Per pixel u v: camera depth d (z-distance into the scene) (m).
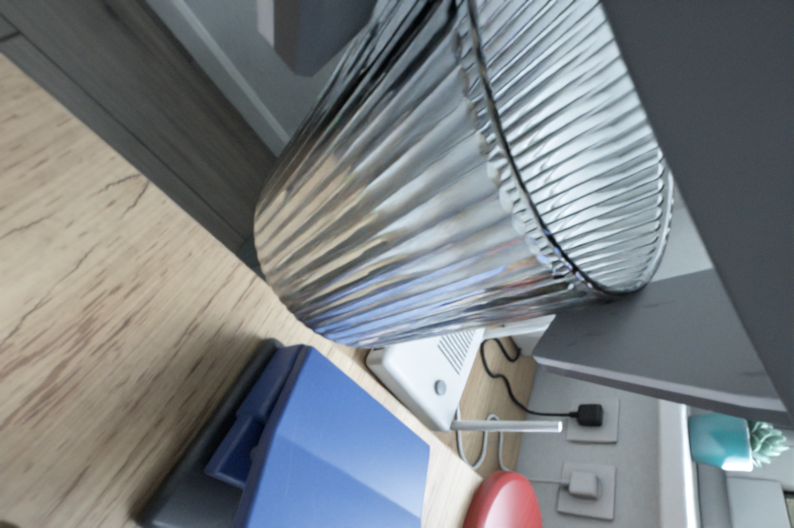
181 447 0.168
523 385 0.723
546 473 0.657
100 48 0.774
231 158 0.944
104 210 0.155
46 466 0.137
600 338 0.087
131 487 0.154
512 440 0.666
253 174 0.985
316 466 0.157
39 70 0.707
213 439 0.168
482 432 0.581
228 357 0.186
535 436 0.711
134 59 0.813
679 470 0.469
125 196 0.160
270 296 0.206
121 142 0.777
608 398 0.668
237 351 0.190
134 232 0.161
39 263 0.140
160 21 0.859
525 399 0.726
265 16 0.061
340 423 0.177
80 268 0.147
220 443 0.170
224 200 0.920
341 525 0.156
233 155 0.948
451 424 0.457
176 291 0.171
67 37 0.741
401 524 0.194
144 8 0.840
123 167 0.161
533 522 0.423
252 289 0.198
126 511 0.152
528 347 0.685
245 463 0.162
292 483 0.143
